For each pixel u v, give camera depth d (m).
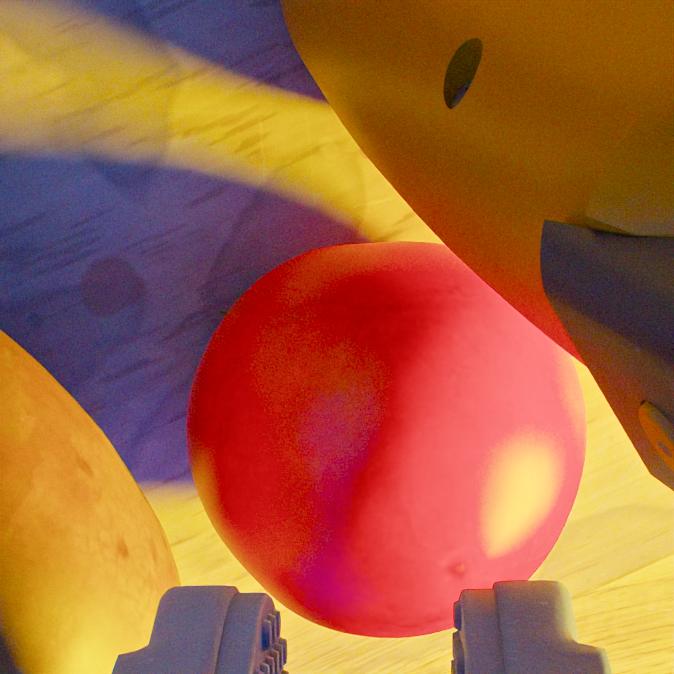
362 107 0.156
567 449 0.192
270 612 0.143
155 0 0.182
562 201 0.119
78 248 0.200
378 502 0.181
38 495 0.160
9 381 0.165
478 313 0.185
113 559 0.167
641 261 0.110
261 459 0.185
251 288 0.197
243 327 0.191
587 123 0.116
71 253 0.200
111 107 0.189
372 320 0.182
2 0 0.178
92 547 0.164
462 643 0.136
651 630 0.773
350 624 0.197
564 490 0.194
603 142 0.114
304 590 0.193
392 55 0.145
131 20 0.183
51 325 0.206
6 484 0.158
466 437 0.181
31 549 0.158
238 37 0.188
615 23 0.119
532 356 0.188
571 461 0.194
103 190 0.196
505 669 0.124
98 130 0.190
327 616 0.197
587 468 0.252
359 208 0.208
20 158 0.190
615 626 0.764
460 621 0.138
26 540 0.158
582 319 0.115
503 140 0.126
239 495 0.190
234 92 0.192
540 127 0.121
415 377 0.180
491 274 0.152
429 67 0.138
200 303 0.210
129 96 0.189
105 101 0.188
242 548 0.195
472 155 0.132
